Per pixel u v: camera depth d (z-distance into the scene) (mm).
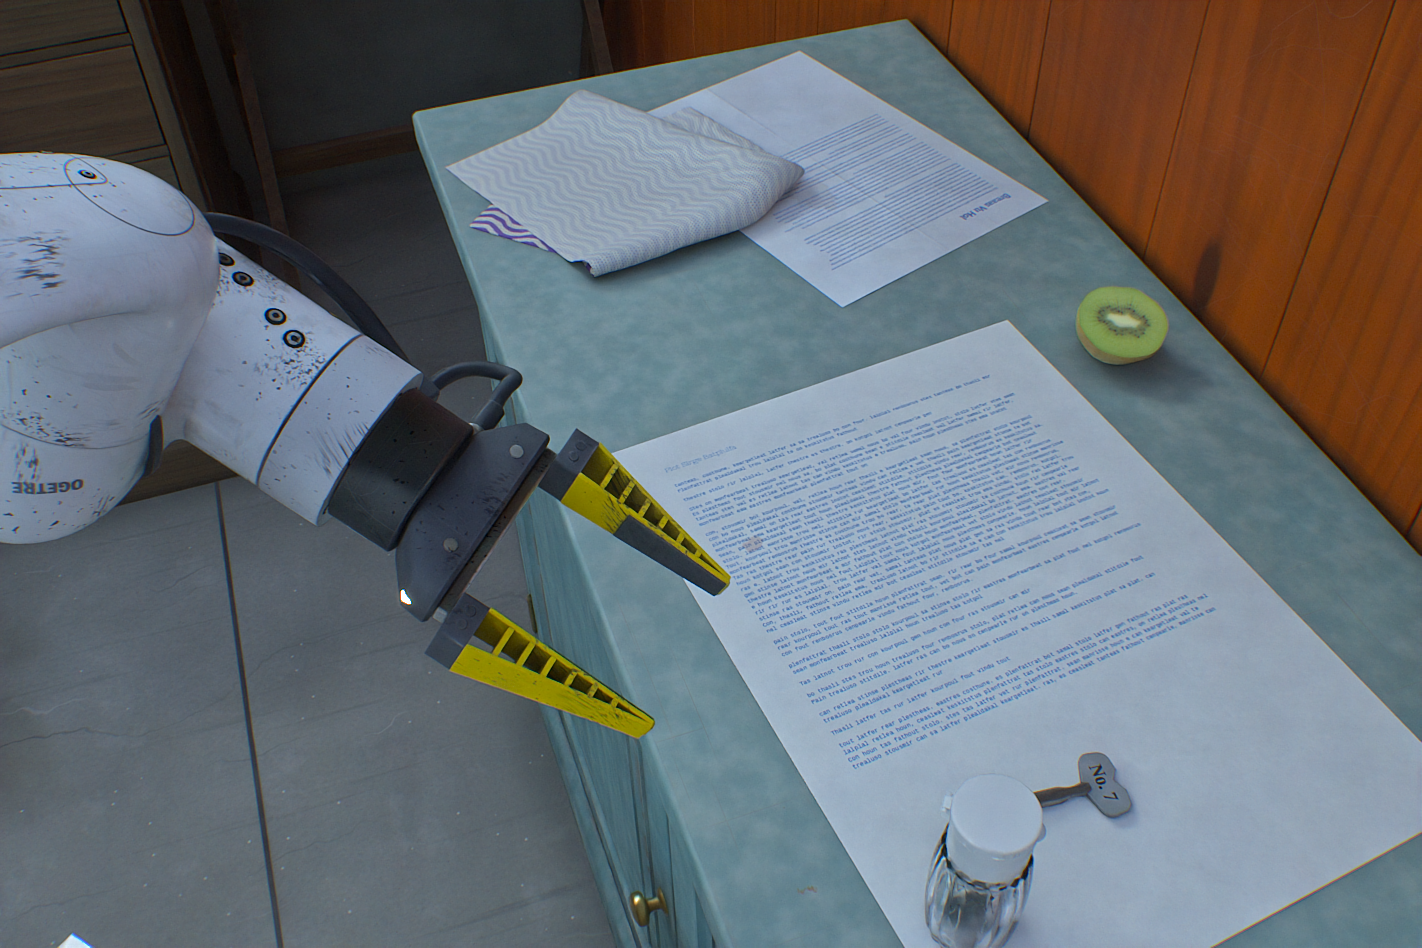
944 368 894
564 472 568
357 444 512
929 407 868
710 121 1091
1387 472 797
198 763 1639
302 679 1726
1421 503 778
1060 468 828
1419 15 687
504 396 583
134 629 1786
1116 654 729
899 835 655
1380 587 759
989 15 1112
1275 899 627
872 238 997
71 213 406
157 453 493
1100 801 660
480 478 542
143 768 1634
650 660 732
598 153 1077
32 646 1767
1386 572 767
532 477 567
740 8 1698
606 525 585
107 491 477
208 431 517
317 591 1828
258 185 2468
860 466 832
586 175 1055
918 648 734
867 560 778
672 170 1048
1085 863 642
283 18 2274
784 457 838
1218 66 852
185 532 1907
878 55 1189
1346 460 830
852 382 886
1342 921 619
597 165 1065
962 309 938
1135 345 868
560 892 1515
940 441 846
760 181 1008
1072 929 619
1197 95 880
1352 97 748
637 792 1057
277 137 2417
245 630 1782
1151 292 949
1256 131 833
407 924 1490
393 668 1736
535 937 1478
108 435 455
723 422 861
